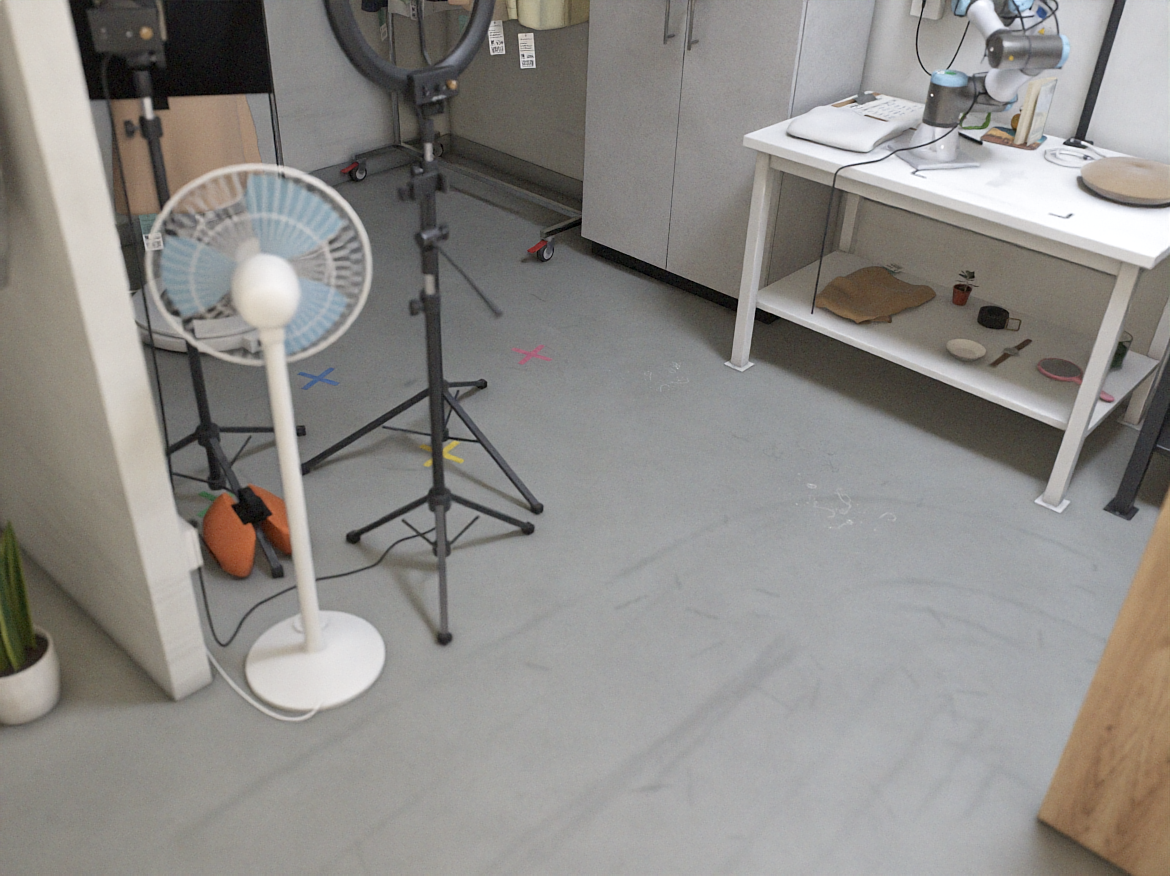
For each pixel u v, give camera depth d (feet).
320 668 7.276
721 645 7.747
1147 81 9.532
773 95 10.525
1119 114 9.786
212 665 7.411
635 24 11.318
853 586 8.332
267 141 13.896
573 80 14.048
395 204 14.402
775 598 8.185
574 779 6.726
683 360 11.178
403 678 7.374
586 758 6.865
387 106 15.065
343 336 11.339
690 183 11.631
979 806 6.673
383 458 9.524
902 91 11.082
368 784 6.640
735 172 11.178
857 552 8.677
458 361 10.991
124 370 5.872
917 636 7.899
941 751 7.019
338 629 7.608
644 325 11.791
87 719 6.986
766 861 6.294
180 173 10.302
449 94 7.872
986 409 10.584
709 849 6.346
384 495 9.077
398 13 13.197
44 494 7.335
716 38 10.715
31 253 5.728
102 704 7.093
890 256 11.902
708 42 10.796
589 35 11.792
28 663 6.828
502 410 10.250
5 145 5.388
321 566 8.301
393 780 6.671
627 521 8.903
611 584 8.249
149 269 5.805
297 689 7.159
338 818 6.431
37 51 4.916
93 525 6.853
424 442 9.755
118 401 5.920
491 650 7.623
